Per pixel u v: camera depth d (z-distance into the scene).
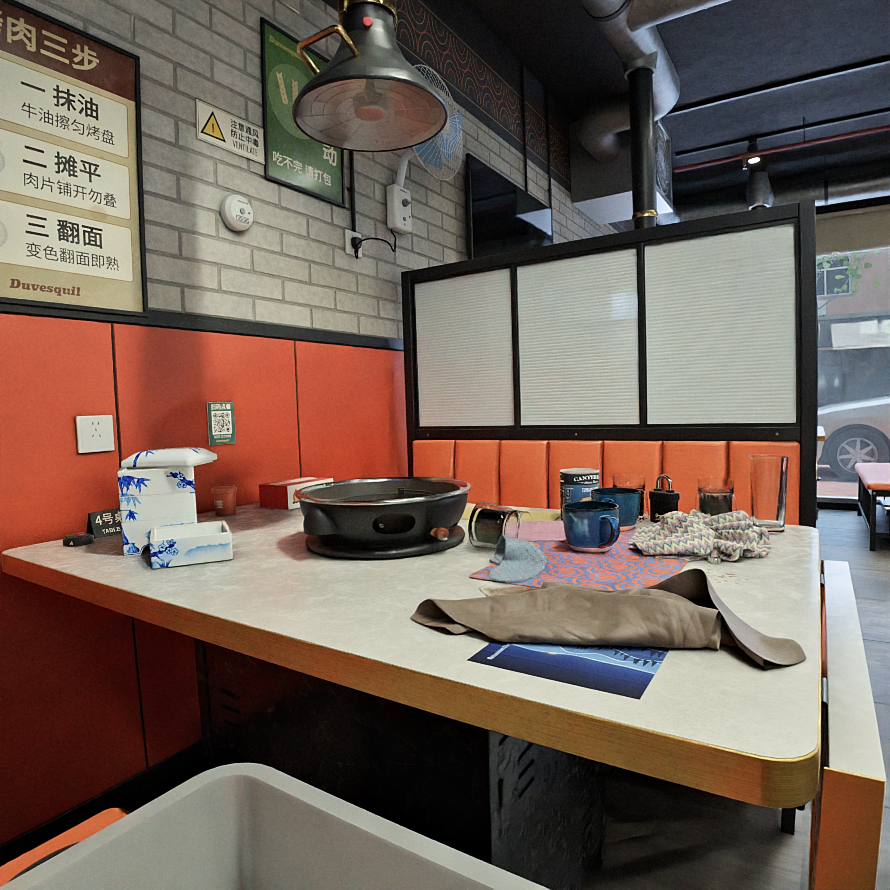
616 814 1.412
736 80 3.519
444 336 2.242
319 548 1.078
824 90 3.619
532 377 2.059
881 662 2.139
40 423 1.270
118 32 1.386
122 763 1.425
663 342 1.810
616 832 1.350
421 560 1.022
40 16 1.226
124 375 1.432
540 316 2.025
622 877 1.212
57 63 1.267
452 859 0.511
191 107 1.567
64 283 1.302
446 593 0.835
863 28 2.960
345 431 2.114
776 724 0.460
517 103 3.270
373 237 2.232
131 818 0.570
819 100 3.749
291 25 1.859
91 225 1.349
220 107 1.645
